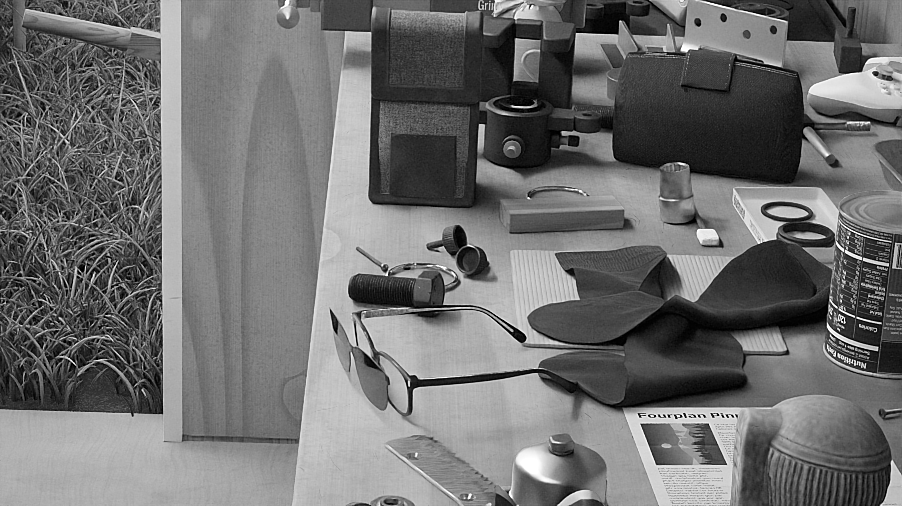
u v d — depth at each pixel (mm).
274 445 3480
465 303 1688
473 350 1604
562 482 1273
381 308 1579
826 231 1845
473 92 1839
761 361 1606
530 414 1505
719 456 1454
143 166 4452
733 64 1958
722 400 1538
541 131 1985
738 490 805
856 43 2332
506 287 1722
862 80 2169
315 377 1548
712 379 1544
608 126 2100
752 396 1546
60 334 3717
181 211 3339
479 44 1809
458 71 1831
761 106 1948
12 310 3807
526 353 1603
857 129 2126
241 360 3429
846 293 1583
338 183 1936
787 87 1946
